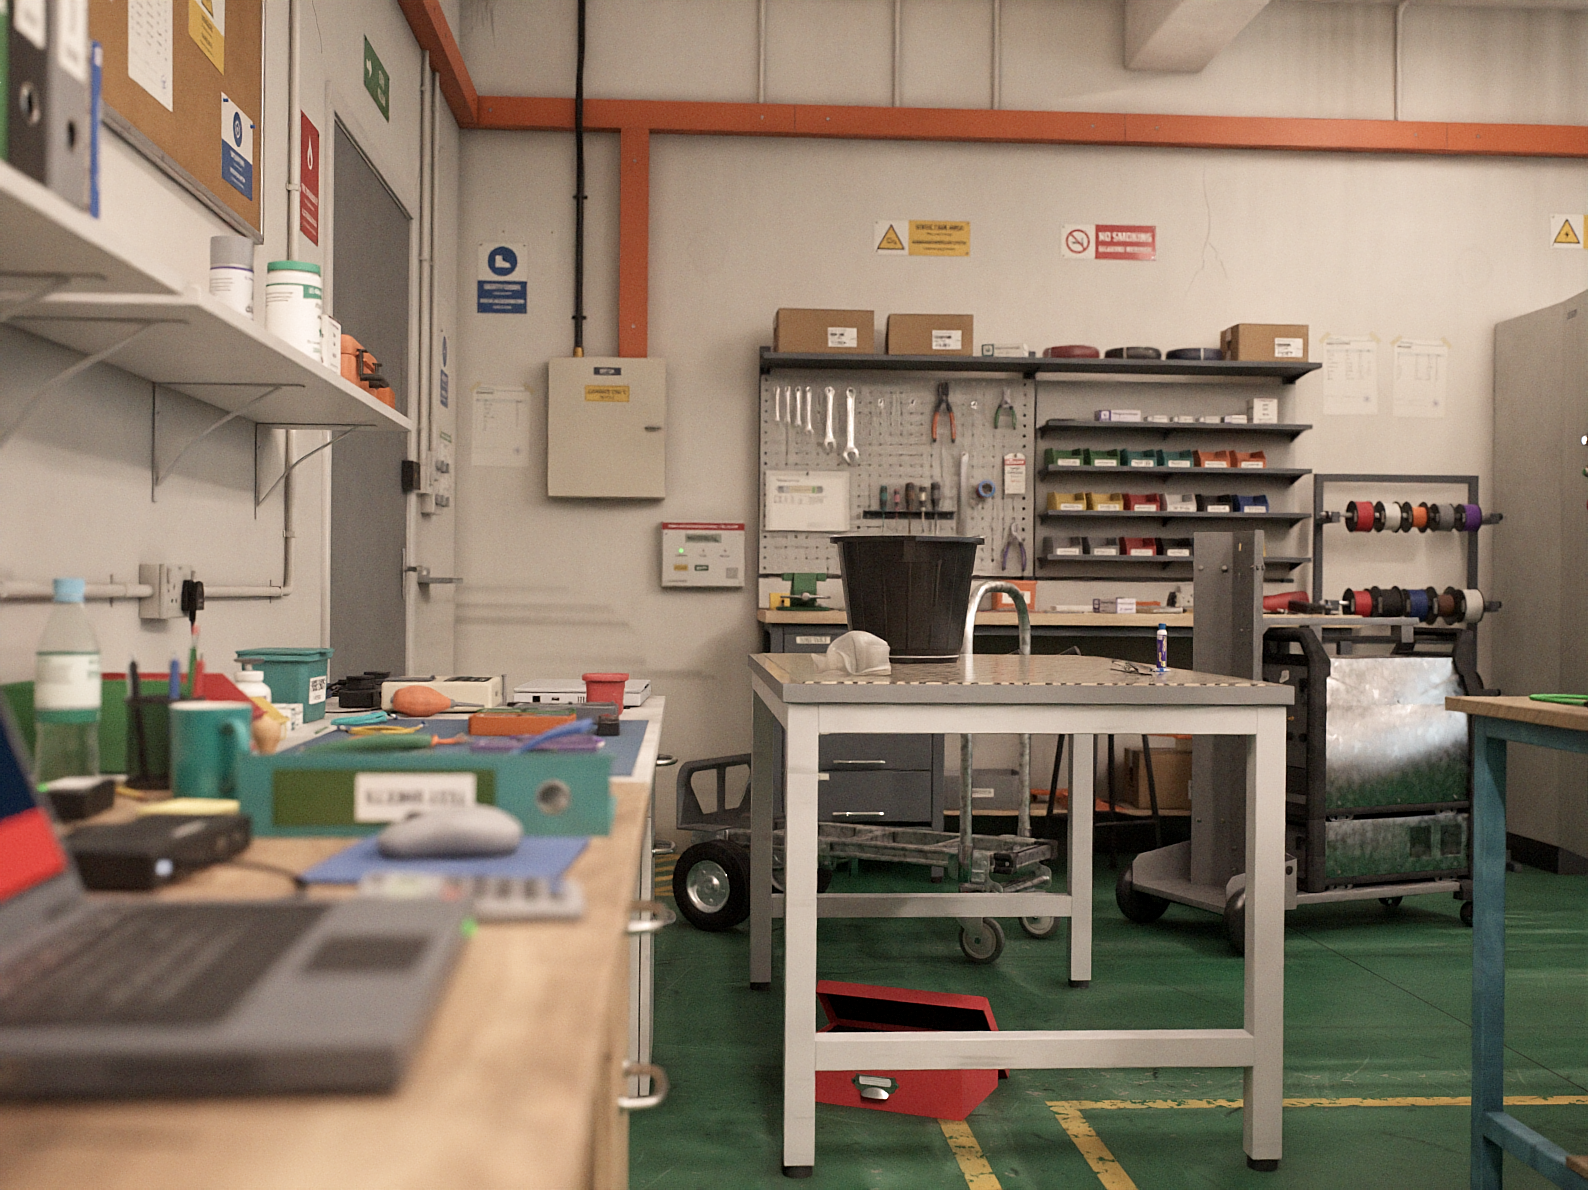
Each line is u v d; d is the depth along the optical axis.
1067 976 4.132
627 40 6.165
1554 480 5.906
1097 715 2.776
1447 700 2.674
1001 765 6.257
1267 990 2.796
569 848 1.372
